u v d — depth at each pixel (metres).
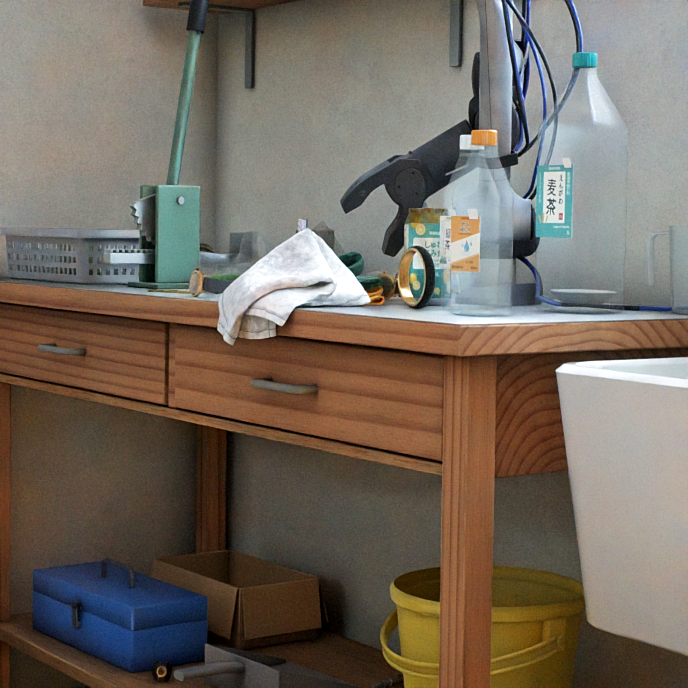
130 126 3.252
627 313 2.161
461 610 1.919
